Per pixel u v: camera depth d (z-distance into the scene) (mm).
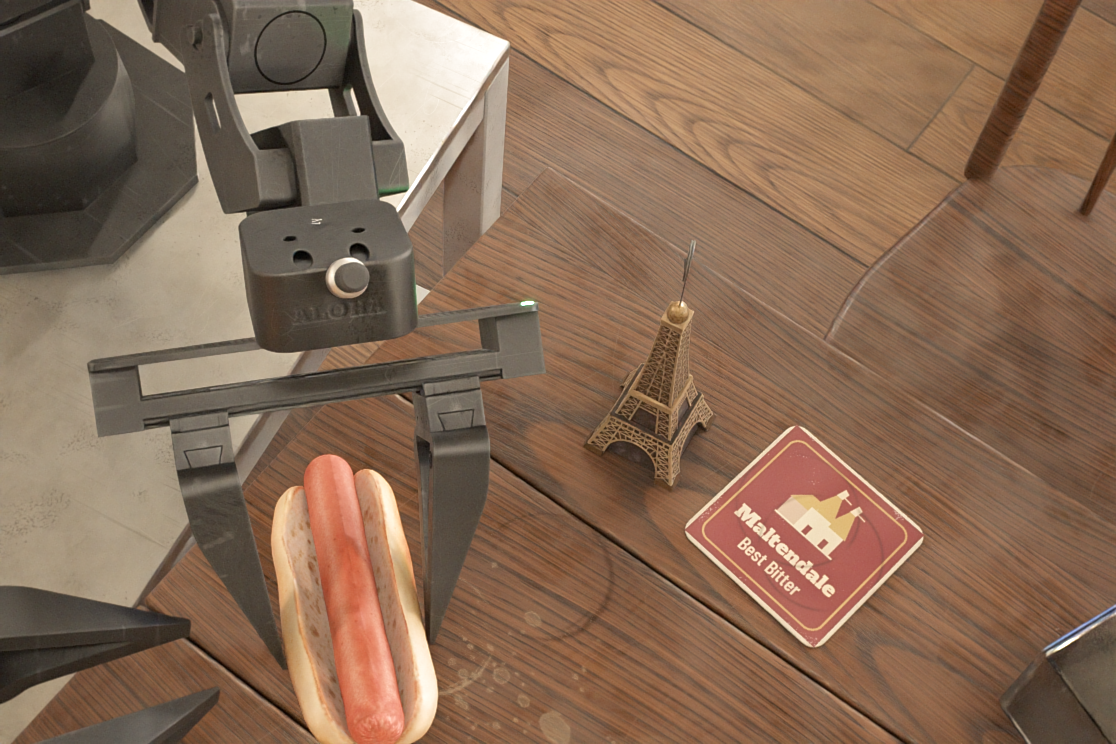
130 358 552
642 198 1920
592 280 986
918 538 917
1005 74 2042
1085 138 2003
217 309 1128
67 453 1070
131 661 859
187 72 578
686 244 1894
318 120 554
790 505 922
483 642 875
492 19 2033
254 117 1205
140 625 580
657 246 1000
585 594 891
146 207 1152
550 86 1989
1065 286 1348
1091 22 2091
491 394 945
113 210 1149
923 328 1321
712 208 1920
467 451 577
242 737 843
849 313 1323
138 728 554
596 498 919
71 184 1122
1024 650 891
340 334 487
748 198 1930
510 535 905
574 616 885
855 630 891
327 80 589
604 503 918
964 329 1323
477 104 1249
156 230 1154
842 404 956
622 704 864
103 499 1057
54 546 1040
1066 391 1301
